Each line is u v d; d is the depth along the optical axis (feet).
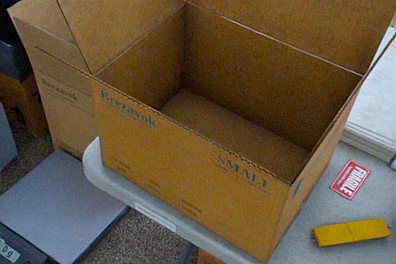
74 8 2.393
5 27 6.325
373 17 2.479
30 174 5.779
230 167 2.291
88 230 5.321
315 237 2.793
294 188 2.253
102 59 2.574
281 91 3.017
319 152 2.422
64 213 5.449
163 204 2.884
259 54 2.936
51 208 5.484
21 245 5.182
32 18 5.097
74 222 5.379
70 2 2.370
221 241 2.742
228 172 2.326
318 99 2.890
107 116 2.663
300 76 2.863
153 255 5.344
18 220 5.368
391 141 3.162
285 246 2.744
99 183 3.039
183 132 2.338
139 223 5.602
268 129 3.293
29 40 4.871
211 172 2.410
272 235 2.447
